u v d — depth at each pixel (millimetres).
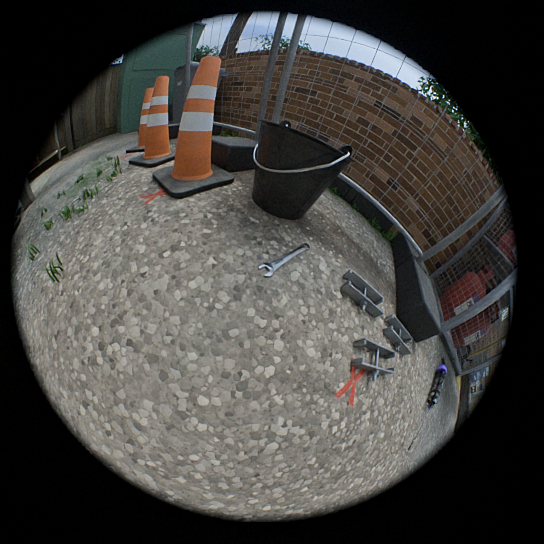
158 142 431
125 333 162
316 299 325
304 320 286
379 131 570
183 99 719
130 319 179
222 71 595
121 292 194
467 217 343
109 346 135
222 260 308
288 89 692
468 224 172
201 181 426
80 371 74
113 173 352
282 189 367
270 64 242
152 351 168
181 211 352
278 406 176
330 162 275
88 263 181
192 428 117
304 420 165
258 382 196
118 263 217
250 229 387
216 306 250
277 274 331
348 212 742
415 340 346
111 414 67
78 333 108
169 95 951
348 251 489
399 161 611
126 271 218
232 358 208
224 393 170
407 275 447
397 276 520
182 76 487
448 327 376
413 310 322
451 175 328
